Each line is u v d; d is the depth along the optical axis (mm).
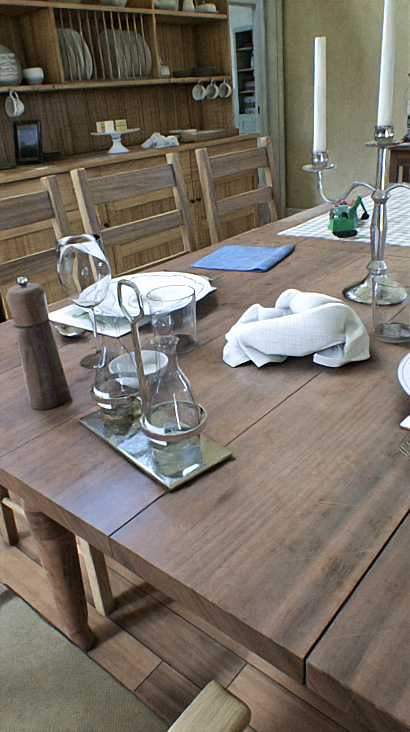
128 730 648
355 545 482
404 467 573
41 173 2565
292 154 4843
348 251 1341
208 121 3938
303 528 505
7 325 1063
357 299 1017
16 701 692
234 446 633
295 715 1099
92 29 3141
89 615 1356
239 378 784
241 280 1200
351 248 1364
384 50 876
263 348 808
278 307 868
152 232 1818
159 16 3202
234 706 448
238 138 3586
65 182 2702
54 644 761
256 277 1211
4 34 2770
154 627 1310
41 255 1482
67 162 2797
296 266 1262
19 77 2836
